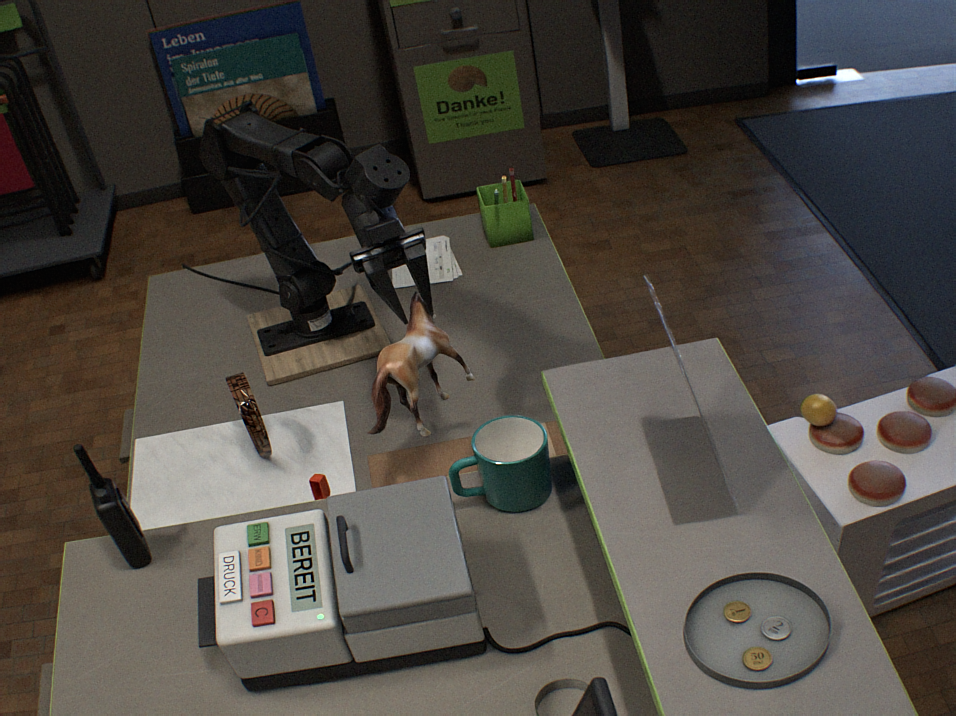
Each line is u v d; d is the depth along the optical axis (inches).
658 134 148.57
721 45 148.17
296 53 137.31
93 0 129.86
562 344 69.88
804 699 33.29
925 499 72.81
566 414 45.60
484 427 49.00
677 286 121.05
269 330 73.79
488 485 48.66
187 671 44.44
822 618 35.63
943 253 119.46
